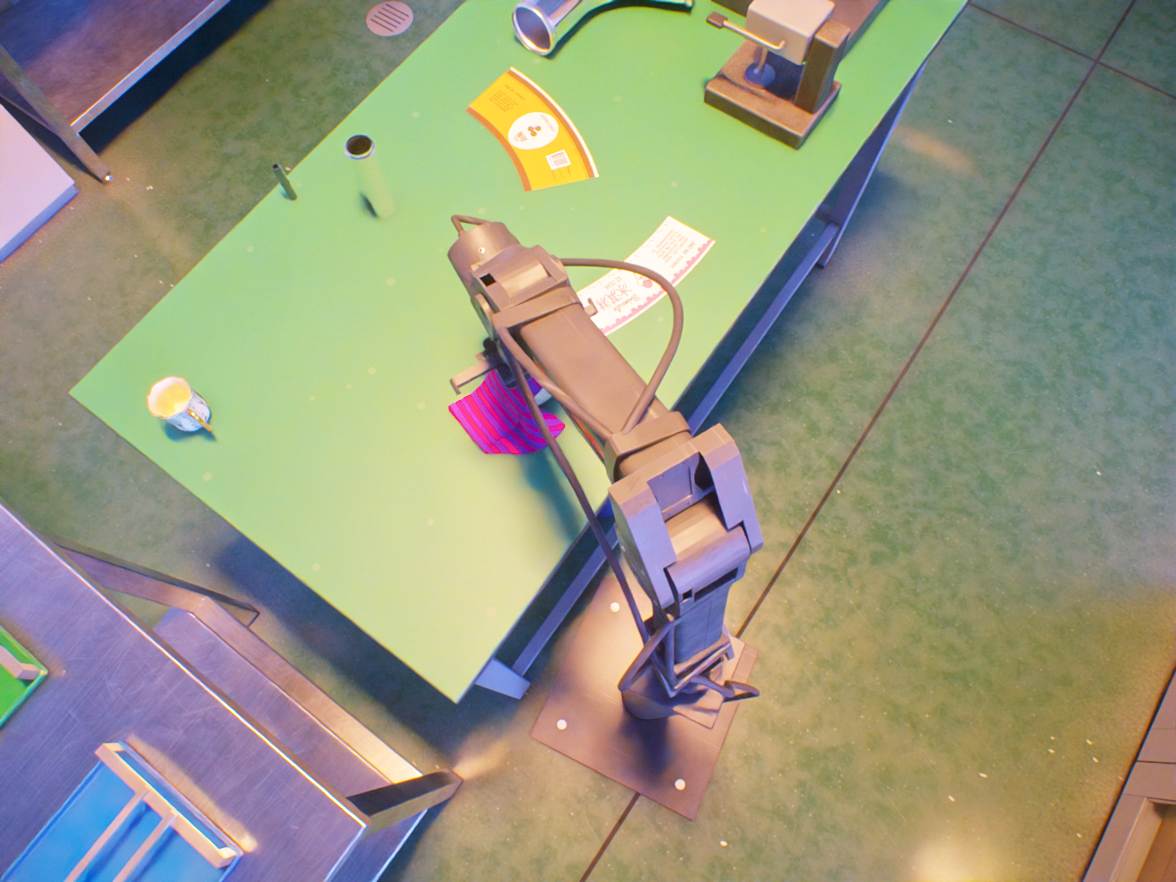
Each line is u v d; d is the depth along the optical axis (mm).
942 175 2044
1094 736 1553
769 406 1823
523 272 615
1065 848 1484
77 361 1910
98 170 2051
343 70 2223
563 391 548
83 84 1967
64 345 1927
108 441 1833
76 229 2051
